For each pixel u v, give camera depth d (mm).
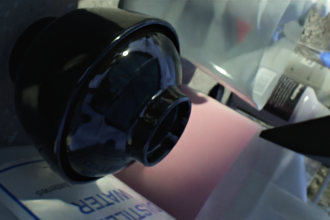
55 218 229
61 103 197
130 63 208
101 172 227
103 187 286
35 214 228
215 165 397
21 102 221
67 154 211
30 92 213
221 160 400
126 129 211
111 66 204
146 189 405
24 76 220
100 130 204
